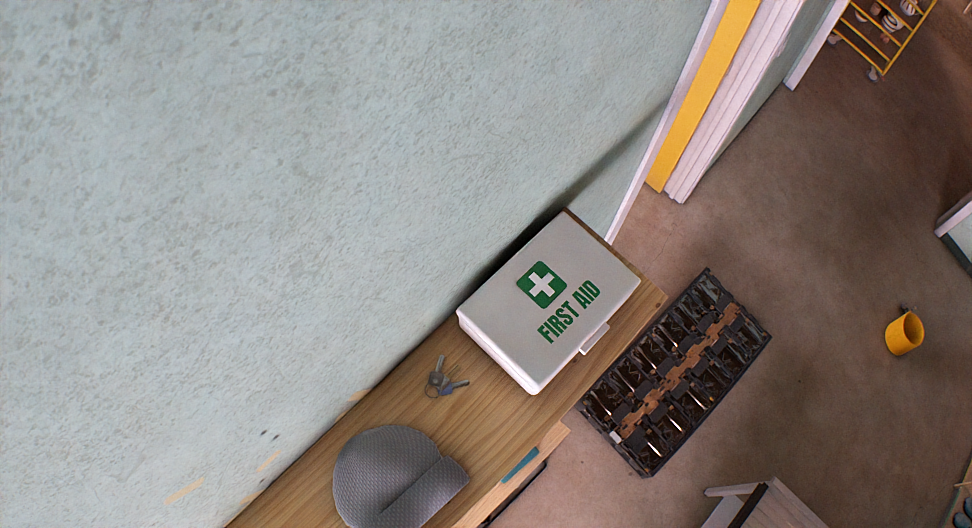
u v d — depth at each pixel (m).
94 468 0.391
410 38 0.353
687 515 2.456
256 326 0.468
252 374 0.524
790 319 2.809
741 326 2.653
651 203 3.050
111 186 0.244
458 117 0.484
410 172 0.491
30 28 0.149
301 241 0.433
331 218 0.444
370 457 0.814
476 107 0.495
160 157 0.261
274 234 0.397
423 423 0.866
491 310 0.857
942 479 2.417
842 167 3.190
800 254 2.951
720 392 2.537
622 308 0.933
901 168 3.219
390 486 0.803
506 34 0.438
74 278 0.260
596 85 0.684
